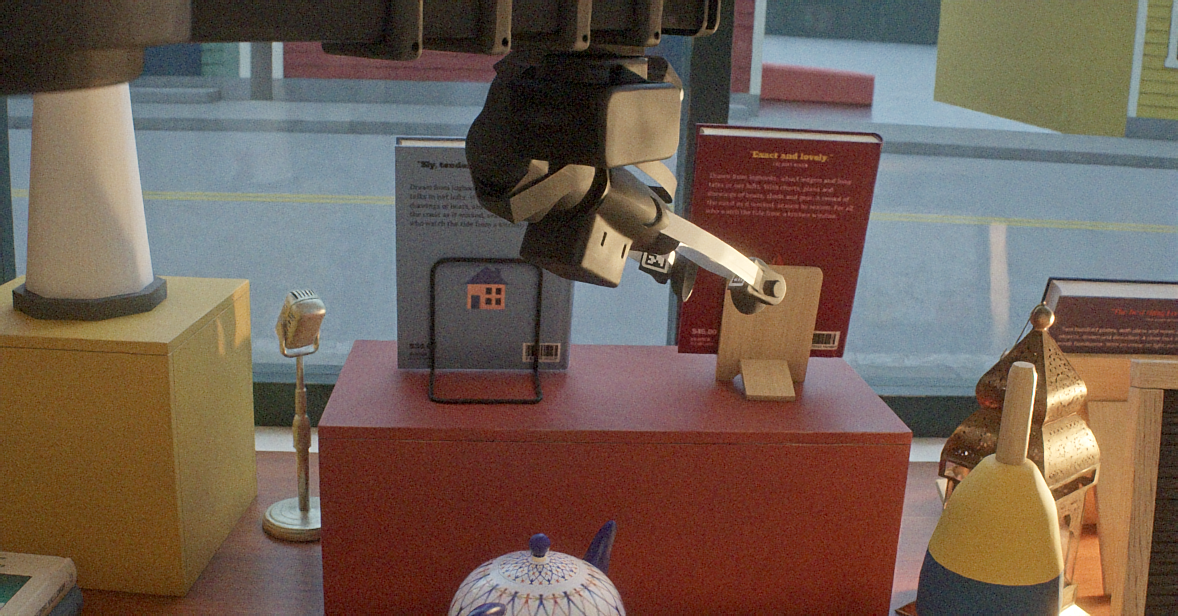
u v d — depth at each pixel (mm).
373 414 1041
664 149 582
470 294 1126
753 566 1076
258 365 1580
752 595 1083
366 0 420
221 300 1168
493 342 1156
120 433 1038
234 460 1228
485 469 1030
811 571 1082
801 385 1179
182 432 1064
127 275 1103
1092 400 1216
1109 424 1207
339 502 1026
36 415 1034
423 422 1028
